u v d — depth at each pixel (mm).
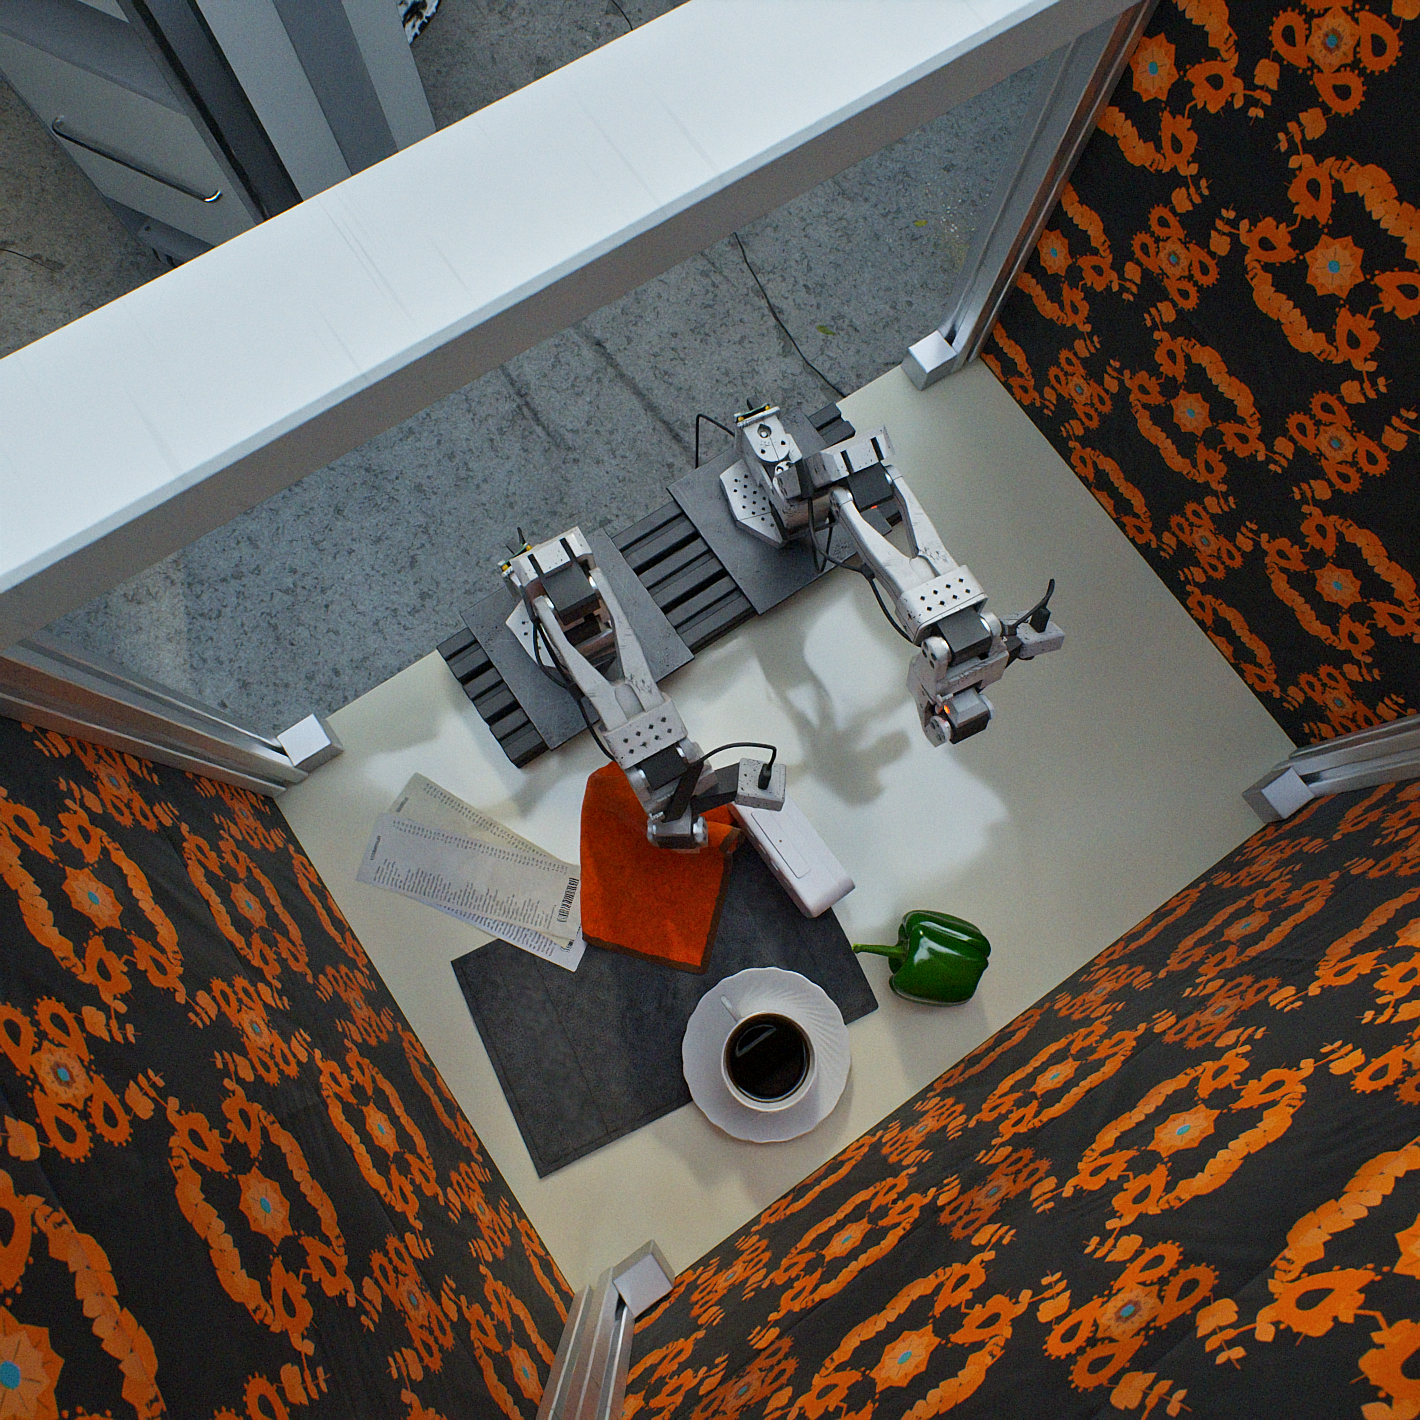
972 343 988
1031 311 923
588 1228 837
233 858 730
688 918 892
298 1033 647
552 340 2003
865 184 2118
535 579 645
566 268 160
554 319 169
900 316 2050
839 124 170
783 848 839
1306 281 662
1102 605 982
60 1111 398
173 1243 412
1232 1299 377
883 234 2092
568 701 890
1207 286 734
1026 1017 870
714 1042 865
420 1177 684
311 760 888
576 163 164
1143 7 633
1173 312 776
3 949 428
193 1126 476
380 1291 540
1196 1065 575
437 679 937
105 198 1793
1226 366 762
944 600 654
